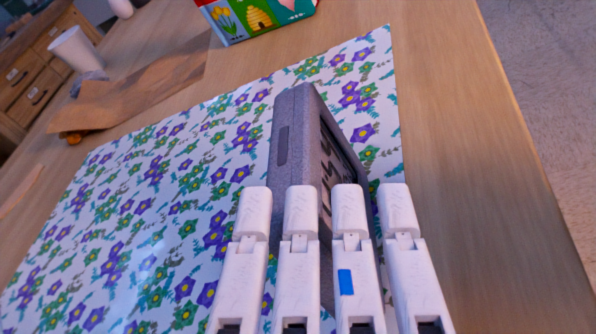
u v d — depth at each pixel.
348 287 0.148
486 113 0.341
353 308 0.141
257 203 0.190
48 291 0.470
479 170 0.309
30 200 0.669
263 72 0.577
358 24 0.539
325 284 0.234
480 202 0.291
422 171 0.333
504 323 0.235
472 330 0.240
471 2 0.453
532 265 0.248
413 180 0.331
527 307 0.235
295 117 0.269
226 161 0.473
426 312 0.138
